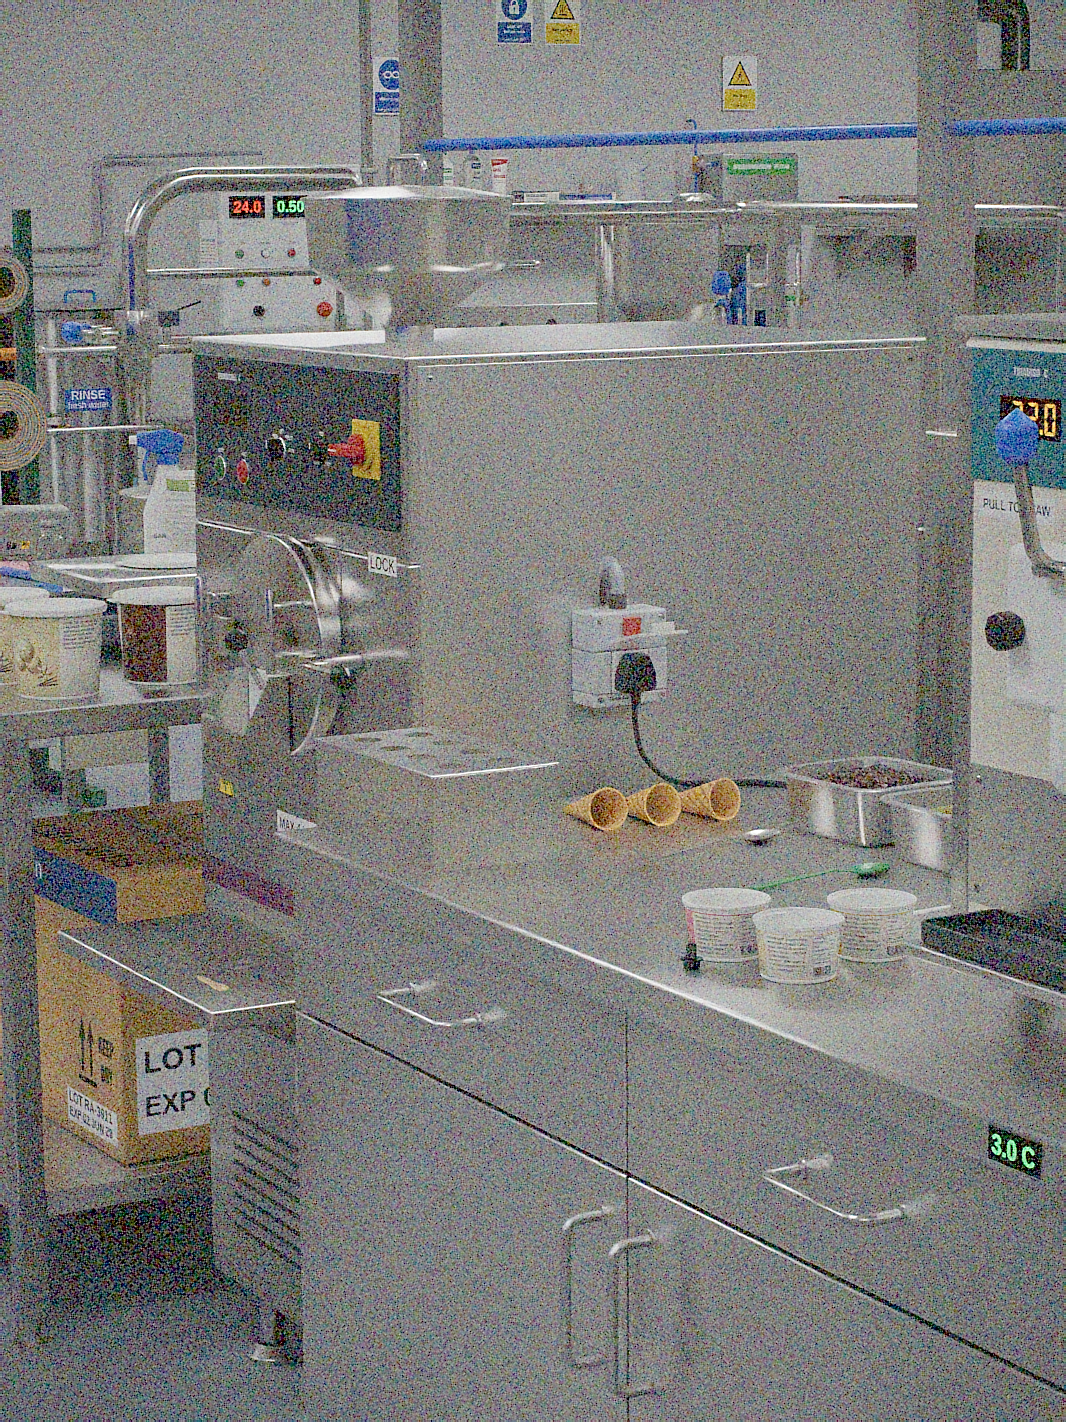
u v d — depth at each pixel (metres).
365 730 3.754
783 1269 2.699
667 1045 2.832
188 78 10.924
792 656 3.895
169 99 10.901
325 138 11.207
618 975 2.855
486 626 3.679
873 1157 2.568
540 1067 3.039
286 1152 4.054
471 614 3.667
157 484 5.302
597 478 3.725
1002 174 12.539
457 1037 3.183
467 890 3.174
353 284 3.834
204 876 4.205
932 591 4.557
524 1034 3.061
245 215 10.064
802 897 3.129
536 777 3.296
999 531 2.678
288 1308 4.096
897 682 3.978
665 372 3.751
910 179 12.453
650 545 3.773
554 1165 3.032
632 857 3.322
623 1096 2.908
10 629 4.368
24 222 8.275
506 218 3.867
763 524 3.848
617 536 3.749
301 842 3.418
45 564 4.840
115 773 8.626
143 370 4.754
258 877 4.054
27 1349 4.326
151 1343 4.359
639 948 2.926
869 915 2.851
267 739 3.841
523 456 3.672
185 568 4.772
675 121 11.896
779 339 3.883
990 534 2.689
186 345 10.171
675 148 11.912
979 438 2.685
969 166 4.473
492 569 3.673
